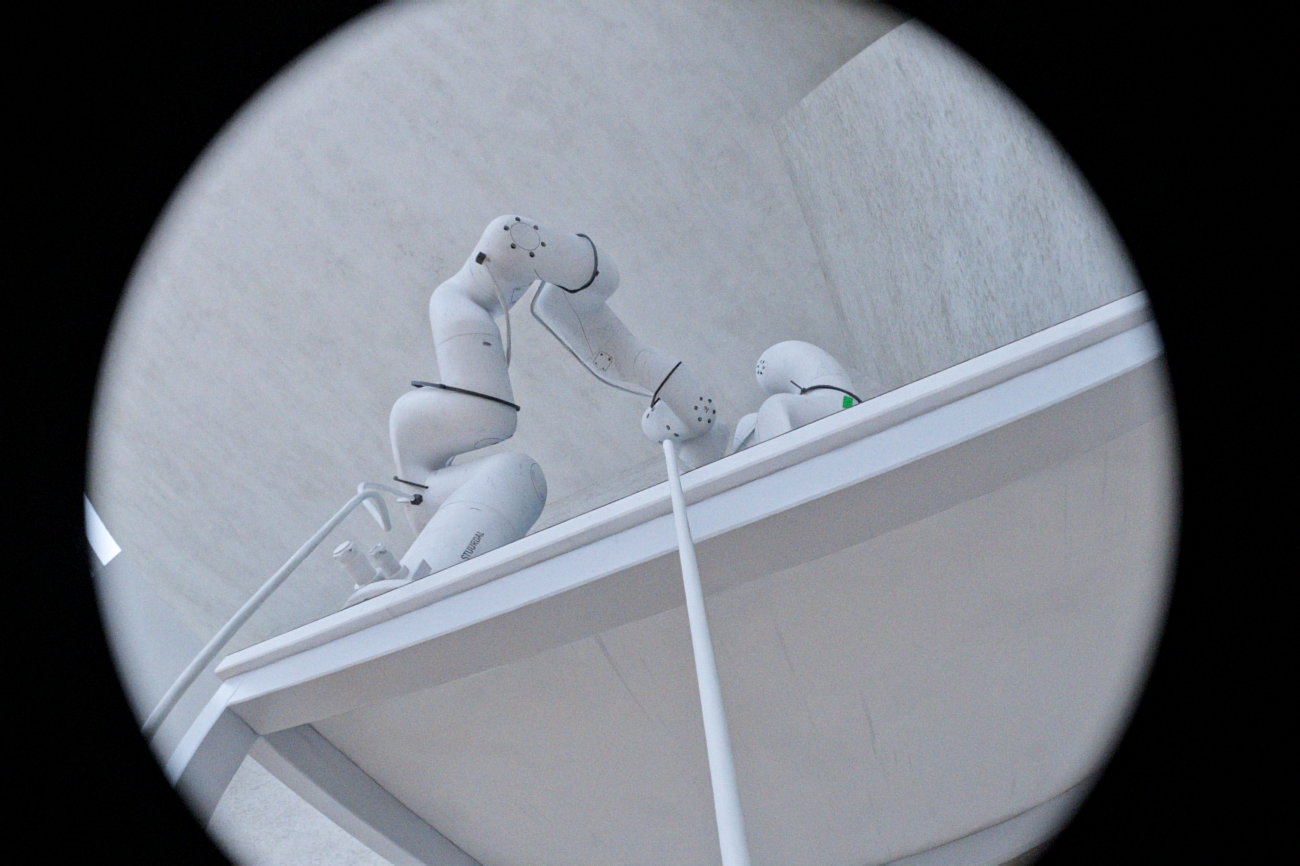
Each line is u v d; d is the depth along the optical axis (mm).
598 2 1510
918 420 242
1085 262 659
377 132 1707
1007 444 213
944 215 995
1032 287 826
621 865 473
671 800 410
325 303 2013
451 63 1601
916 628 316
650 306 2034
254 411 2241
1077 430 209
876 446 239
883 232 1310
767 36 1560
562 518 2242
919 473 221
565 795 407
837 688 342
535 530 2271
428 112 1682
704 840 447
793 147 1616
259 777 1550
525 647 272
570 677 336
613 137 1739
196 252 1876
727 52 1593
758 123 1709
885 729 367
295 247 1898
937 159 915
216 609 2861
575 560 273
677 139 1741
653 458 2338
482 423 562
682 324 2068
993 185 793
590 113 1699
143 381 2148
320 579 2722
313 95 1616
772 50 1584
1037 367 233
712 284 1992
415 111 1678
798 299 2016
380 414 2256
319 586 2747
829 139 1334
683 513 184
